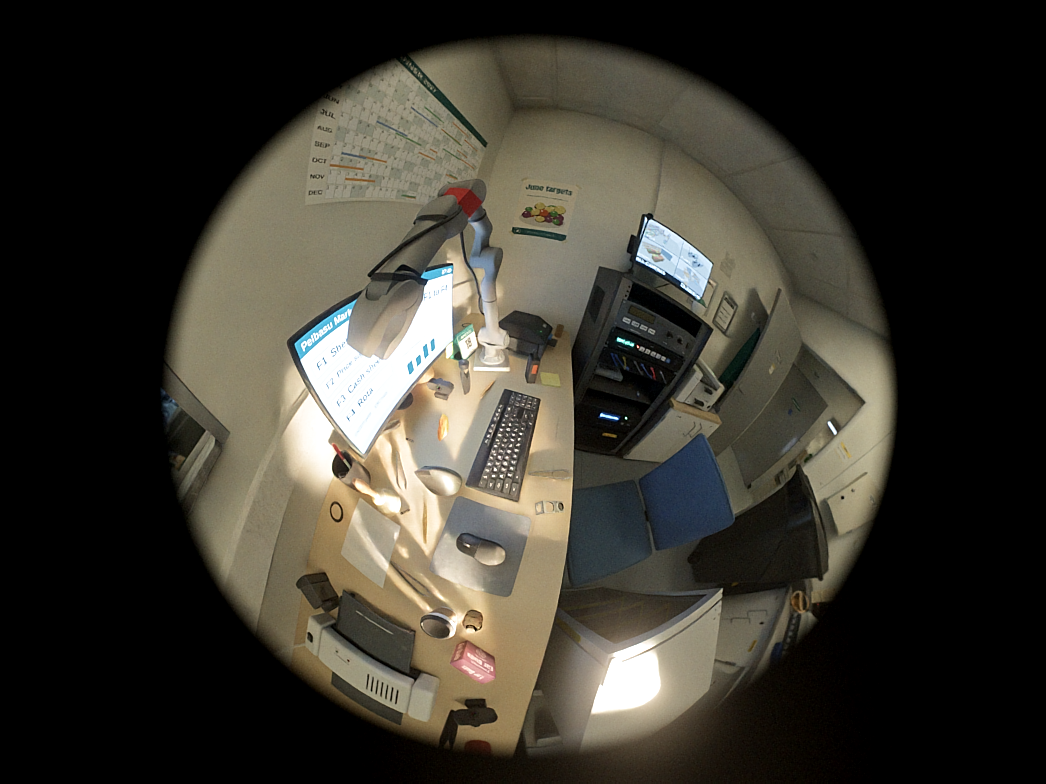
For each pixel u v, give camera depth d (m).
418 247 0.152
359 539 0.193
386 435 0.441
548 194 0.549
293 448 0.119
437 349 0.562
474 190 0.136
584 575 0.425
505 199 0.594
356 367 0.237
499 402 0.606
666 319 0.619
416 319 0.396
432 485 0.363
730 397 0.858
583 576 0.422
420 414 0.527
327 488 0.234
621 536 0.553
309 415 0.183
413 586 0.167
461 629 0.107
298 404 0.151
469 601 0.183
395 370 0.371
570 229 0.711
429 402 0.569
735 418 0.948
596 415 1.086
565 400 0.693
